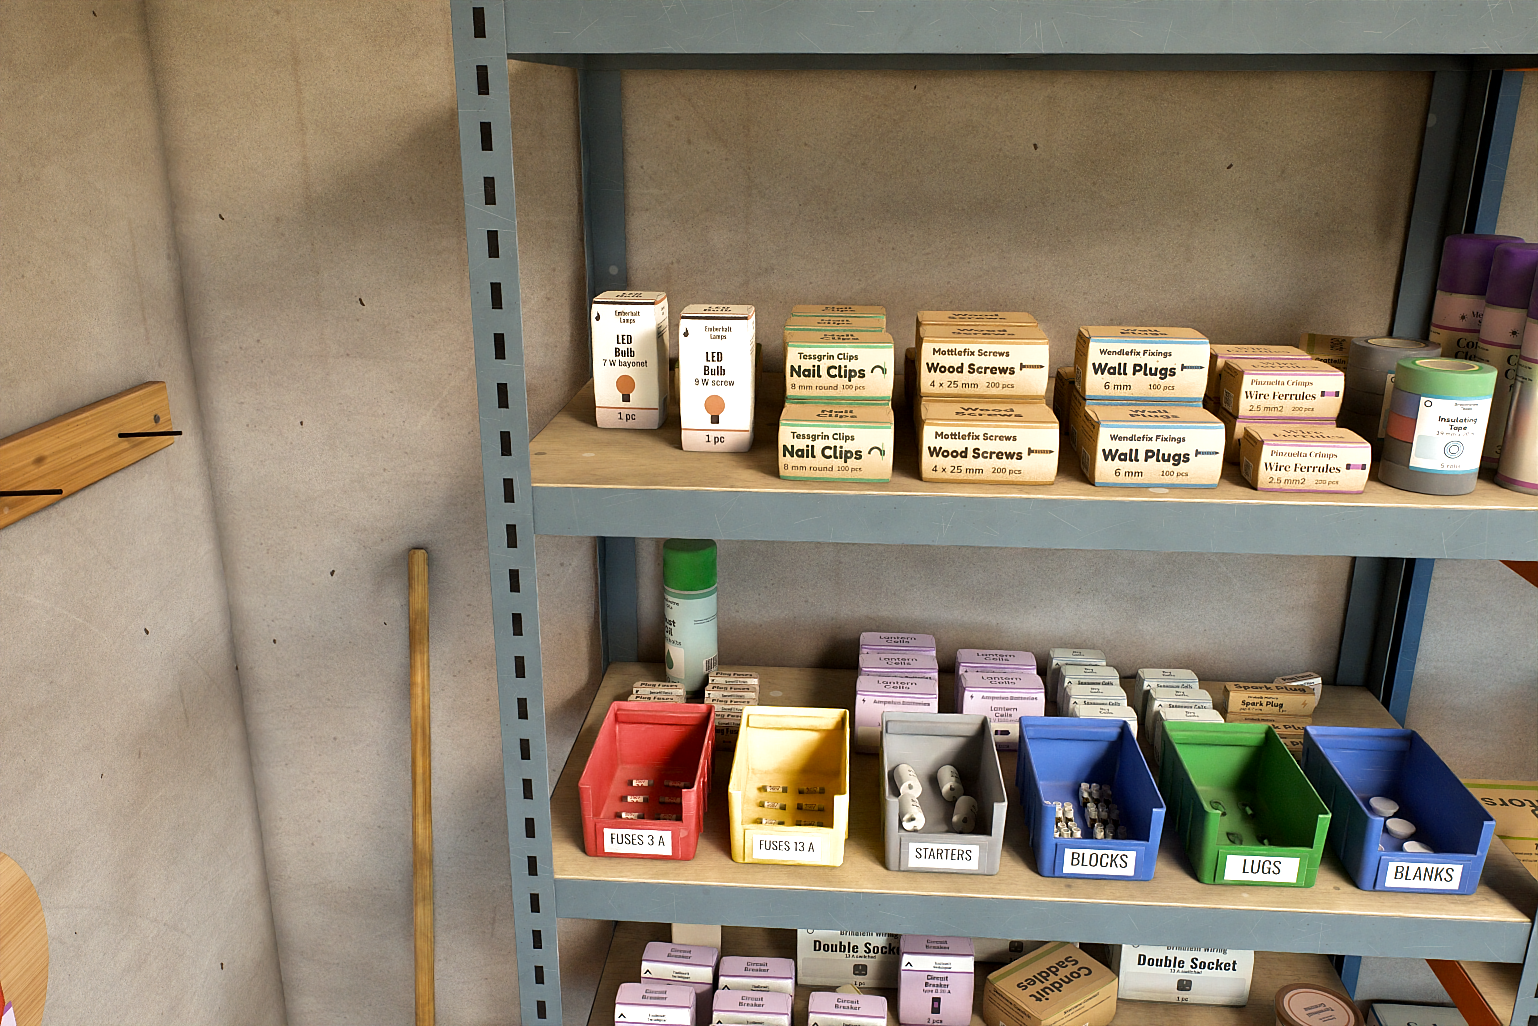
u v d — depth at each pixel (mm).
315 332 1416
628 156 1332
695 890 1081
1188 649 1462
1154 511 945
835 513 964
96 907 1275
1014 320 1118
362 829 1622
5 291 1115
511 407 953
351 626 1530
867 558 1456
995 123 1294
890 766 1238
